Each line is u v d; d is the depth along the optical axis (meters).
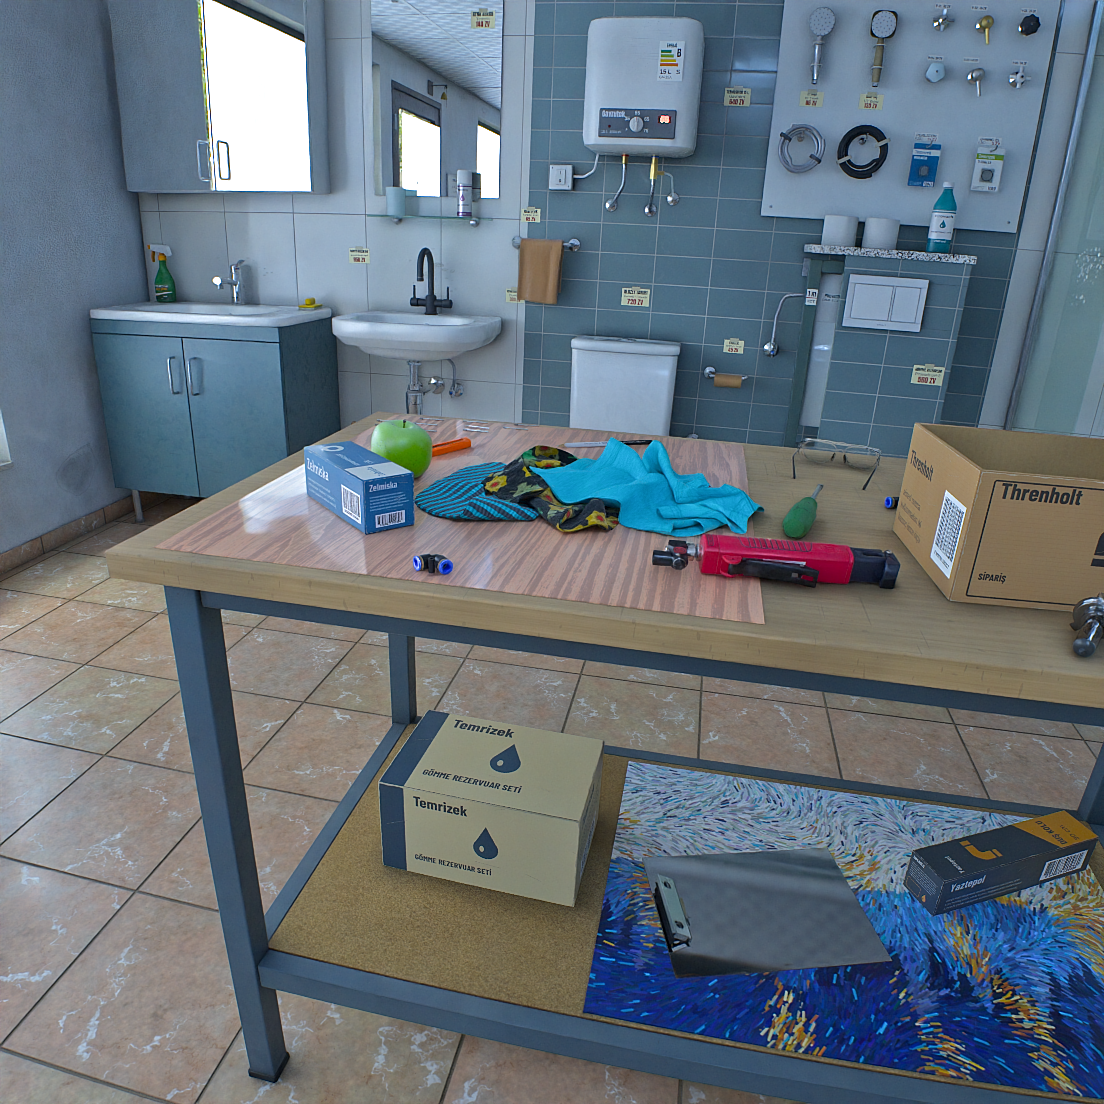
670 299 2.835
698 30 2.294
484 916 1.115
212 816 0.922
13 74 2.435
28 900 1.377
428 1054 1.159
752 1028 0.959
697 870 1.210
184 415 2.892
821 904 1.151
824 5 2.395
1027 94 2.368
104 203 2.923
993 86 2.380
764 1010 0.984
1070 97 2.359
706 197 2.688
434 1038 1.184
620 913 1.127
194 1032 1.166
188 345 2.787
